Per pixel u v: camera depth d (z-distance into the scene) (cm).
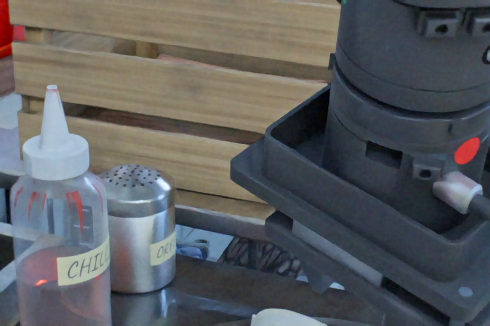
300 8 92.1
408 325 38.4
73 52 101.4
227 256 155.1
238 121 98.2
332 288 93.0
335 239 38.8
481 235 37.0
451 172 36.7
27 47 102.9
